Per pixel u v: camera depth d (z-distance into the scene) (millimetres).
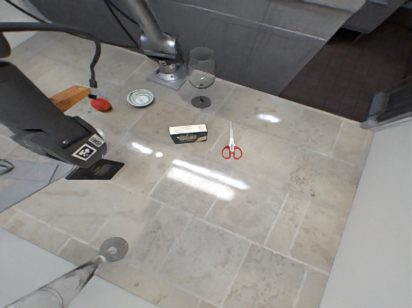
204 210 381
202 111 476
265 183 405
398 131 397
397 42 1671
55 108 178
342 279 314
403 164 341
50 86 498
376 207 337
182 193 393
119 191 392
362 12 1347
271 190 399
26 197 381
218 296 324
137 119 463
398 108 1226
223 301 322
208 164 420
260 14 555
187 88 505
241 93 502
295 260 348
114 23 848
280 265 345
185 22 691
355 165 426
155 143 438
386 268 267
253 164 422
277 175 413
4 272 268
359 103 1393
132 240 356
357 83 1470
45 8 933
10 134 440
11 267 281
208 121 465
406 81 1450
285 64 709
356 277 296
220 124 462
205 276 336
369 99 1410
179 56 411
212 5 584
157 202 385
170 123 460
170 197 389
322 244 360
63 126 191
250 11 558
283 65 717
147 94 480
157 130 452
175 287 328
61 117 186
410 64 1527
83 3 794
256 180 408
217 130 455
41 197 384
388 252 277
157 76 493
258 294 327
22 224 363
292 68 715
